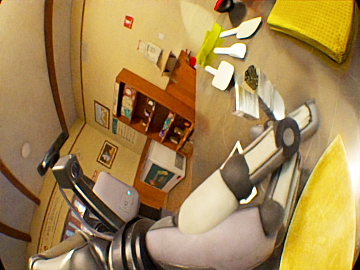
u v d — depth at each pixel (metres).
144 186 3.038
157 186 3.028
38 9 0.503
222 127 0.252
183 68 1.839
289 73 0.117
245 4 0.289
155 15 1.410
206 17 1.353
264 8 0.190
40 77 1.111
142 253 0.063
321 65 0.065
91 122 2.928
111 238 0.077
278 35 0.144
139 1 1.291
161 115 2.448
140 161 3.304
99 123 2.862
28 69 0.763
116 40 1.646
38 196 1.400
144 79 2.024
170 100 2.072
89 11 1.306
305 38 0.082
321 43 0.055
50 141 1.824
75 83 2.199
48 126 1.668
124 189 0.485
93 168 2.573
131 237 0.069
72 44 1.632
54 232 1.345
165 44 1.654
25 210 0.858
